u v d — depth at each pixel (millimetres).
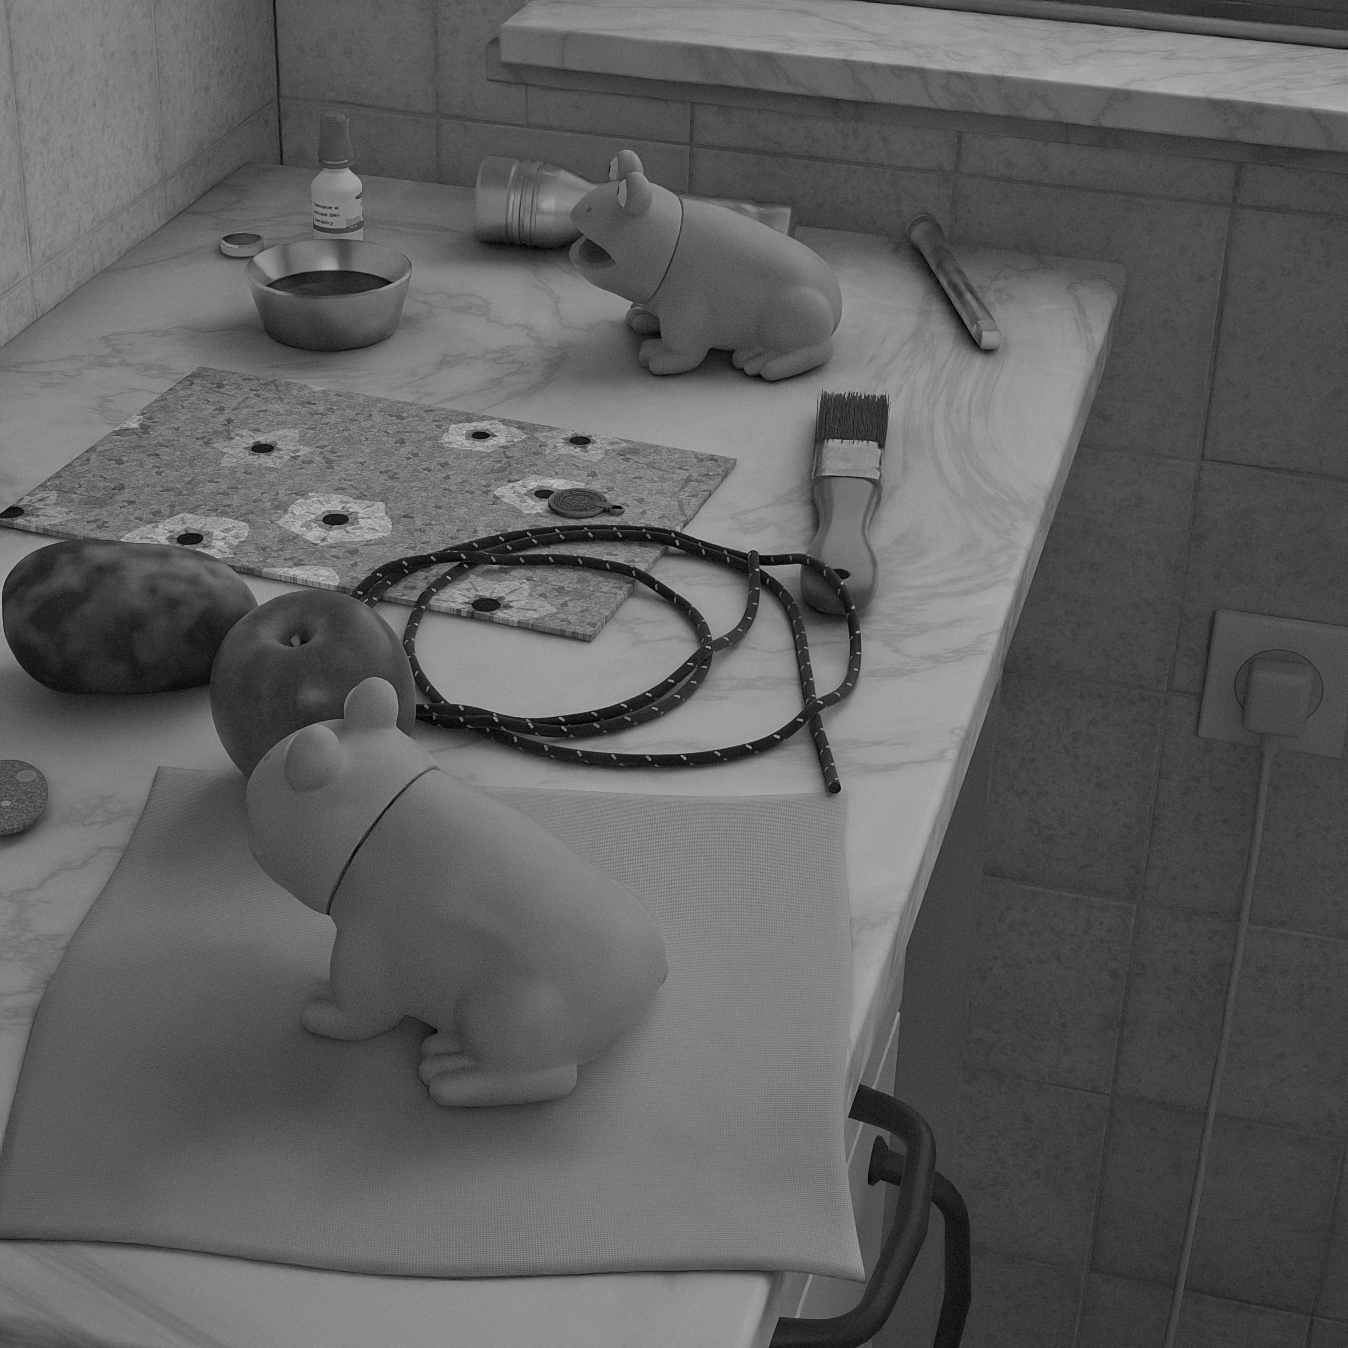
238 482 1104
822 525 1063
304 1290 685
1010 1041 1691
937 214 1442
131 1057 767
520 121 1481
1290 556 1481
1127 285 1432
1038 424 1187
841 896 849
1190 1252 1733
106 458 1122
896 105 1404
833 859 868
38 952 813
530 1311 681
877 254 1373
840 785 902
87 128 1291
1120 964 1641
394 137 1507
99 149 1307
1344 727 1513
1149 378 1454
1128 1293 1764
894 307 1308
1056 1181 1735
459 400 1193
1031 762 1589
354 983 761
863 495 1086
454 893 747
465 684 966
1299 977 1610
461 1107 751
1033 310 1309
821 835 880
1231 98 1321
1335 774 1538
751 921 836
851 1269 700
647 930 769
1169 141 1373
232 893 842
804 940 827
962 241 1445
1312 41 1412
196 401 1177
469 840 755
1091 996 1658
